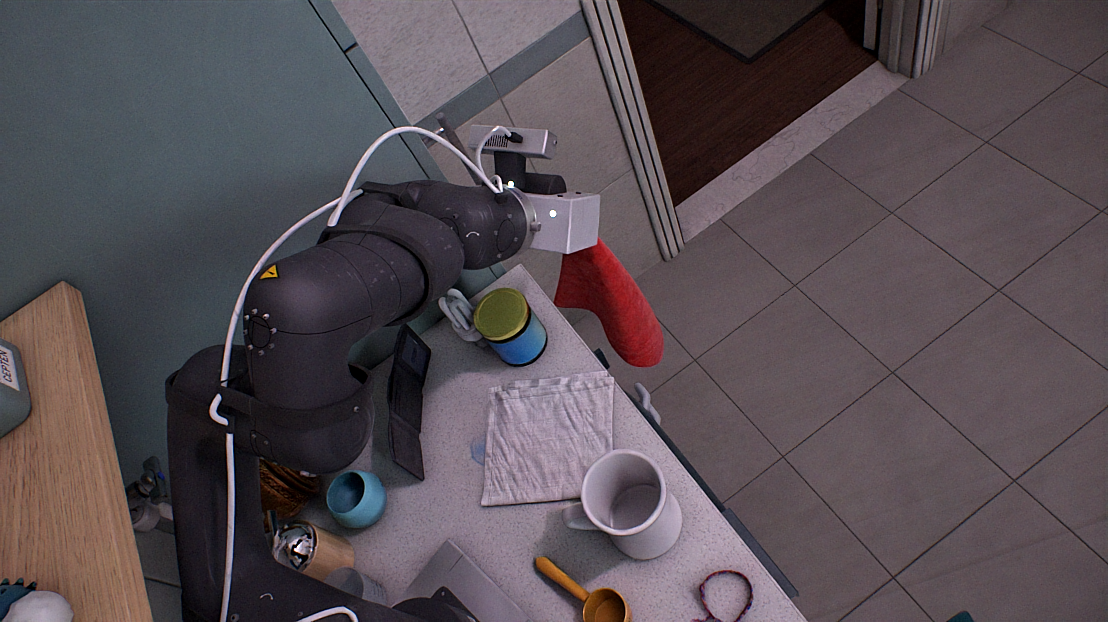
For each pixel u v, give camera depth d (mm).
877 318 1840
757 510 1687
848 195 2048
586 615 790
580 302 1129
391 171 872
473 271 1059
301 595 607
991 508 1551
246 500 637
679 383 1905
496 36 1354
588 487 769
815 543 1615
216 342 898
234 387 549
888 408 1719
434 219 627
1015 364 1686
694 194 2200
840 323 1861
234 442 555
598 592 796
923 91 2155
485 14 1313
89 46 626
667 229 2004
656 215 1937
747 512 1691
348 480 961
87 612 530
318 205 849
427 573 873
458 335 1062
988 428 1633
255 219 817
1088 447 1557
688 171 2258
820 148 2158
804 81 2308
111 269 766
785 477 1706
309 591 612
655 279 2091
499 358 1021
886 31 2148
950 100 2112
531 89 1474
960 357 1731
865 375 1775
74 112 653
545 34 1410
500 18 1334
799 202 2083
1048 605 1436
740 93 2361
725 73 2425
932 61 2164
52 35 607
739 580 786
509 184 759
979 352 1724
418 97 1350
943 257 1872
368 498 908
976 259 1843
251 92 724
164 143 711
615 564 832
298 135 780
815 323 1881
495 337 932
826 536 1616
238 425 542
